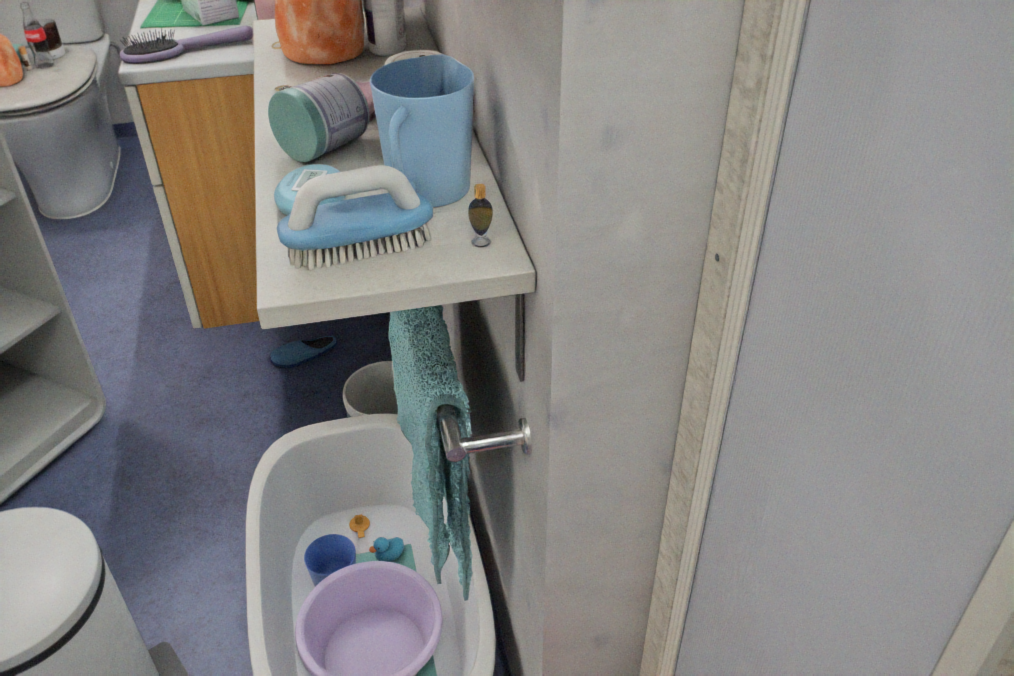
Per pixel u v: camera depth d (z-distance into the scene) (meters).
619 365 0.867
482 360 1.310
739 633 0.876
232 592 1.697
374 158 1.031
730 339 0.785
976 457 0.496
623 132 0.711
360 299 0.827
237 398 2.119
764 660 0.825
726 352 0.795
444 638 1.556
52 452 1.956
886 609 0.609
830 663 0.699
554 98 0.699
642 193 0.751
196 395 2.128
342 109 1.001
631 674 1.232
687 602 1.008
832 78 0.581
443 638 1.556
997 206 0.453
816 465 0.676
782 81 0.632
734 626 0.886
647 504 1.009
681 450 0.940
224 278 1.748
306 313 0.823
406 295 0.835
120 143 3.155
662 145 0.726
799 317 0.669
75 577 1.205
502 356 1.126
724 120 0.725
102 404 2.040
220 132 1.568
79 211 2.761
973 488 0.502
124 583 1.715
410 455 1.738
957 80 0.468
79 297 2.440
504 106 0.892
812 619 0.718
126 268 2.547
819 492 0.677
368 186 0.838
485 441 1.015
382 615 1.587
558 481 0.952
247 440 2.010
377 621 1.578
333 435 1.722
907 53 0.504
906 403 0.553
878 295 0.565
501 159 0.947
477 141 1.062
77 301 2.426
